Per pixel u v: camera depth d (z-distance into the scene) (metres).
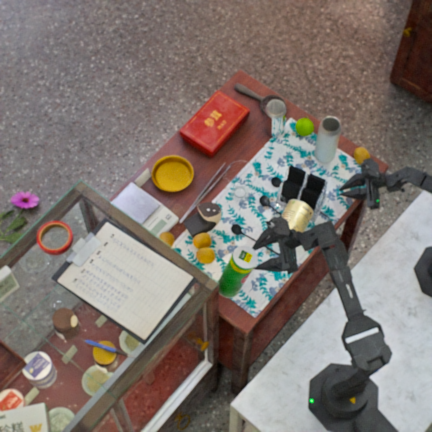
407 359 2.452
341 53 3.710
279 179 2.525
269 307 2.351
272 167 2.553
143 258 2.166
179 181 2.528
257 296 2.362
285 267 2.032
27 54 3.708
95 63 3.685
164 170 2.545
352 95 3.608
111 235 2.195
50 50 3.718
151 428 2.593
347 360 2.450
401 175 2.314
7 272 2.044
